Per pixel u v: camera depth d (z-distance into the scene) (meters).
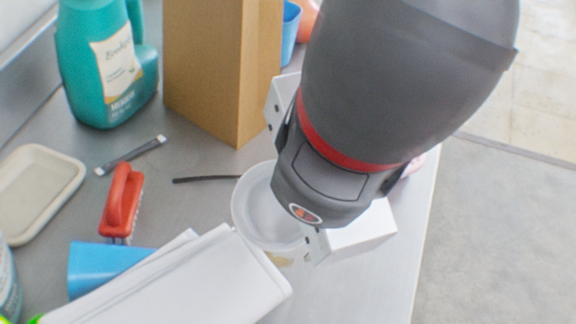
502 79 2.609
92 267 0.646
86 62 0.773
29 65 0.828
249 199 0.593
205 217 0.785
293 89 0.440
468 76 0.251
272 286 0.653
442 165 2.202
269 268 0.663
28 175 0.793
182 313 0.610
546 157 2.298
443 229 1.996
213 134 0.885
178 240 0.682
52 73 0.889
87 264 0.647
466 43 0.241
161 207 0.787
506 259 1.943
